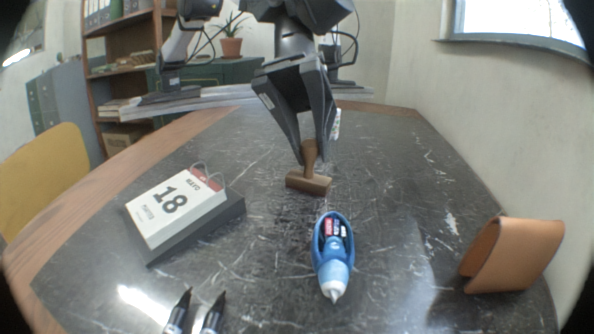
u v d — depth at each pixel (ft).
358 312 0.546
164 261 0.658
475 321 0.462
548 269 0.526
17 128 4.063
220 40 3.952
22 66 3.619
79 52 5.410
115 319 0.443
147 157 1.295
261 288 0.611
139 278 0.584
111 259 0.622
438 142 1.651
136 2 3.568
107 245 0.671
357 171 1.215
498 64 1.027
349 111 2.259
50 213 0.748
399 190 1.064
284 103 0.922
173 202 0.777
